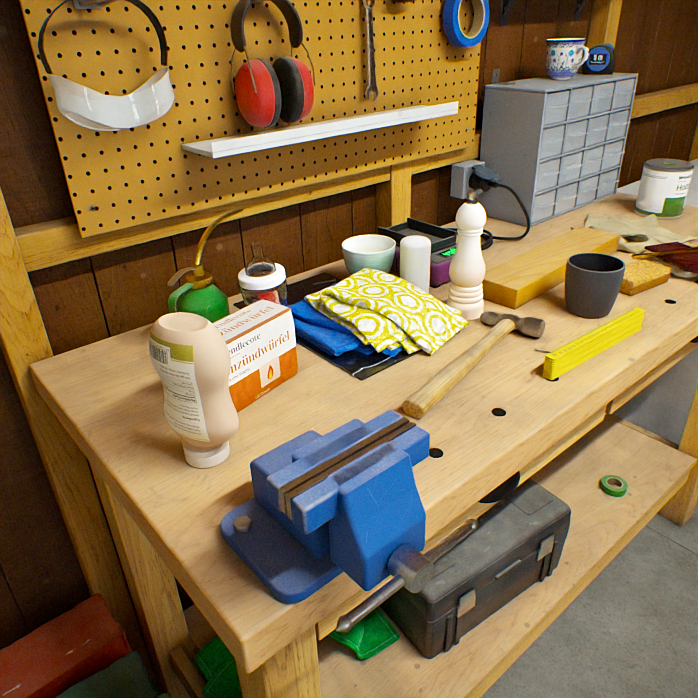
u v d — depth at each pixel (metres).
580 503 1.494
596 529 1.419
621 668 1.374
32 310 0.896
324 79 1.057
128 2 0.812
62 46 0.780
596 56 1.461
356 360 0.888
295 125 1.052
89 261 0.990
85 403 0.817
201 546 0.590
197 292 0.904
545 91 1.259
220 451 0.690
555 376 0.834
